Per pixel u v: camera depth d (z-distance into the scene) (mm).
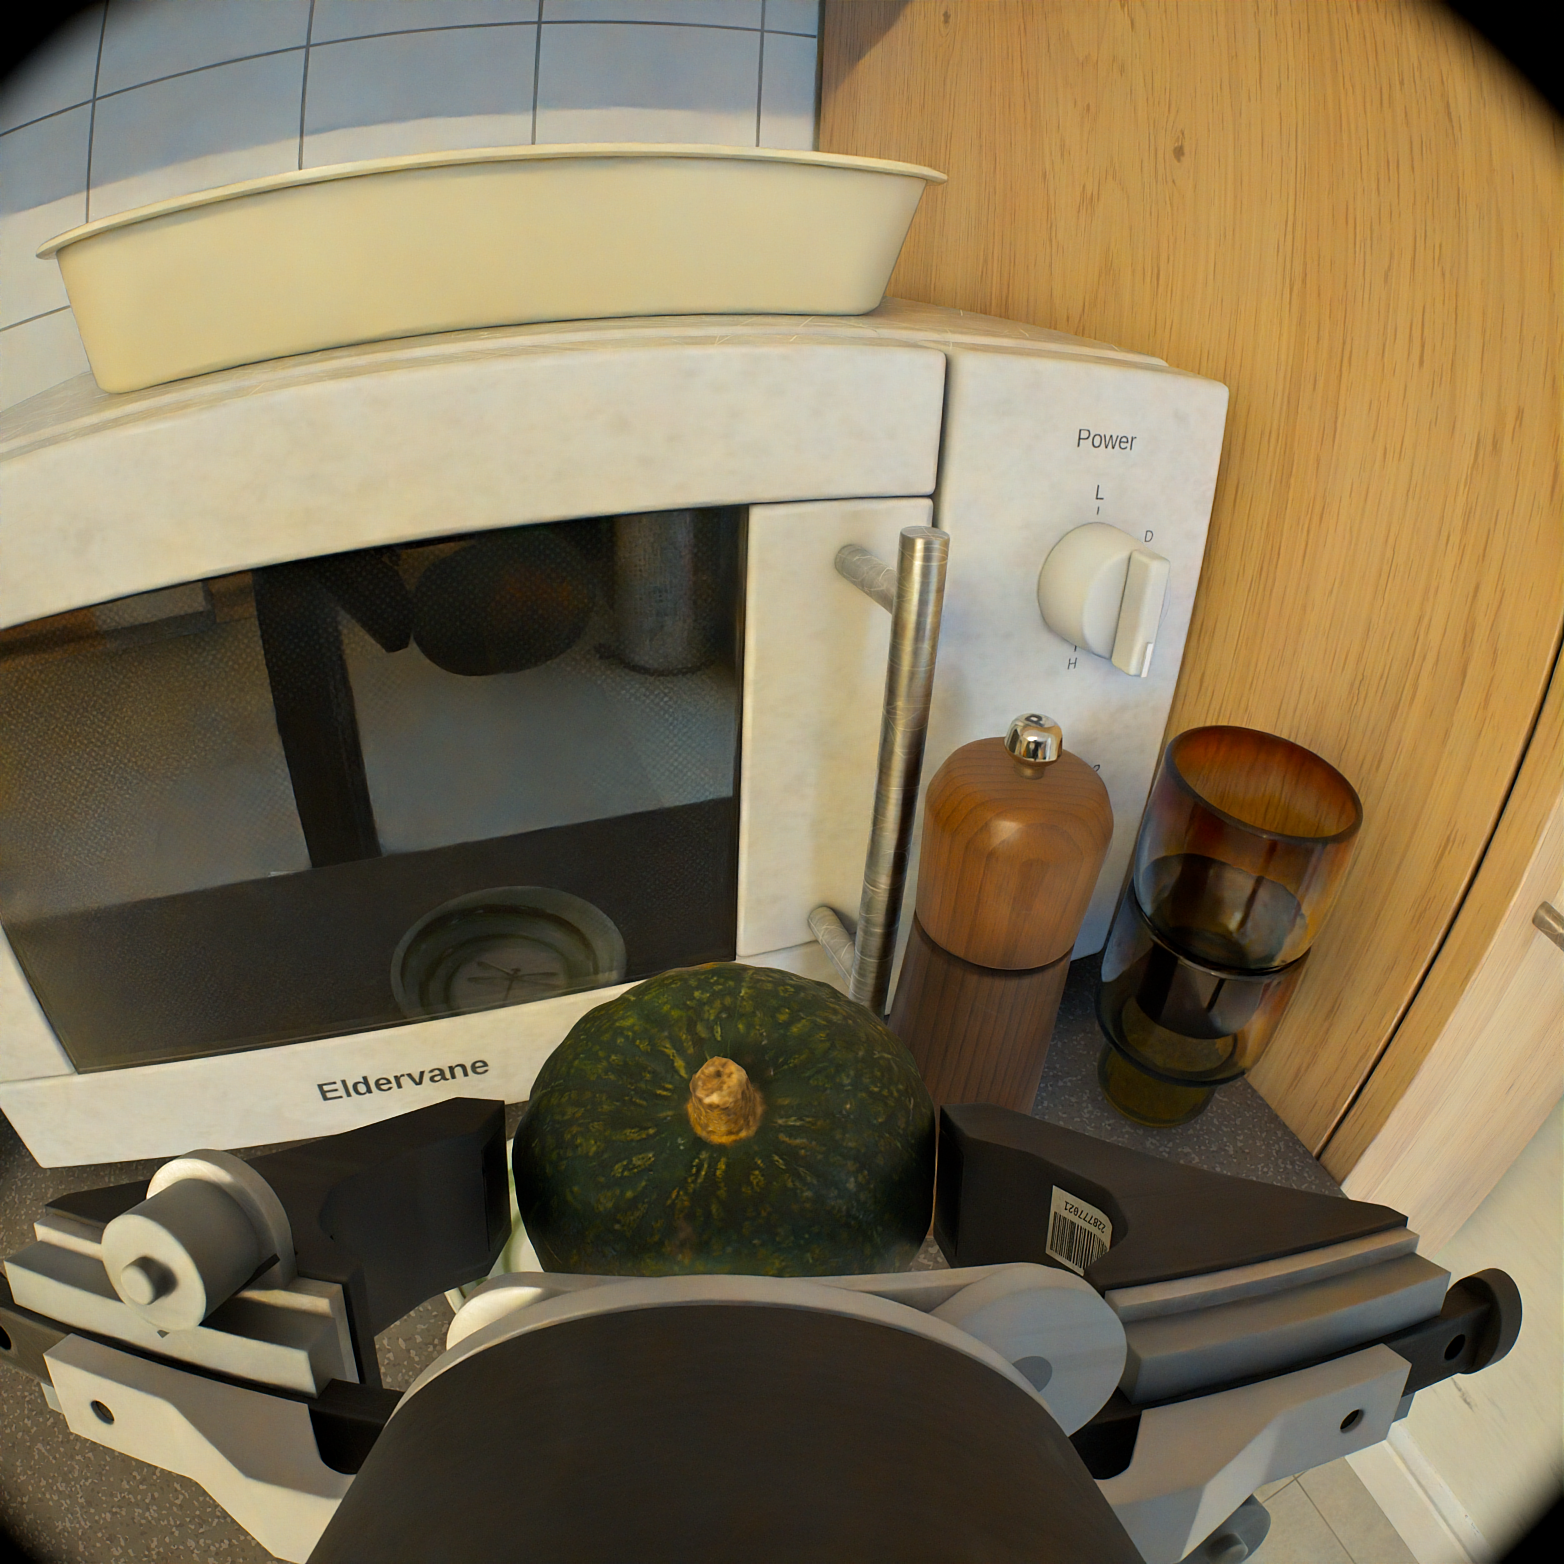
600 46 467
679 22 472
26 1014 233
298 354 241
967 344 259
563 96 482
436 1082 307
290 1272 79
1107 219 335
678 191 247
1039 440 261
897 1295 64
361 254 224
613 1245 131
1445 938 264
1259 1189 105
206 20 350
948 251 450
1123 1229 102
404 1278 121
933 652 234
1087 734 330
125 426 172
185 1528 177
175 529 189
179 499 186
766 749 285
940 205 444
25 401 298
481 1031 303
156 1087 266
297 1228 92
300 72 405
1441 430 223
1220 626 342
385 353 217
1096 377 256
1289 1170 317
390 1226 119
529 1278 65
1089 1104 352
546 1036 314
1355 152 209
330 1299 77
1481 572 223
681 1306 54
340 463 199
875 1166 139
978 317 362
